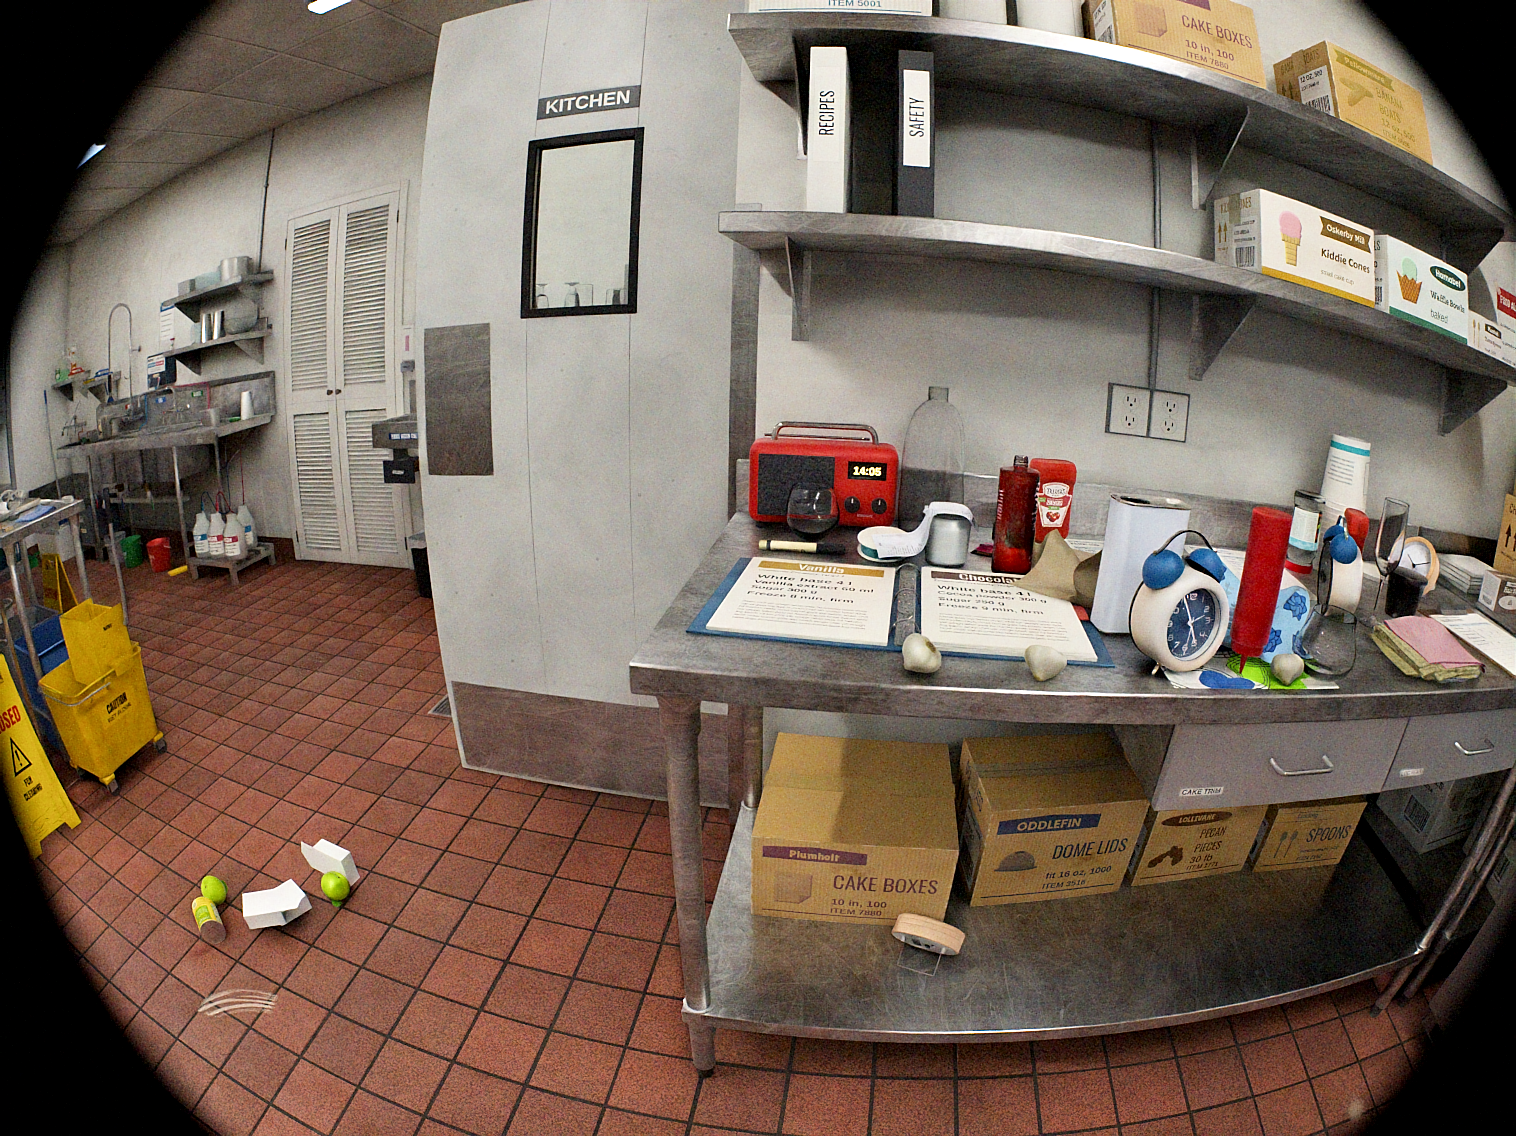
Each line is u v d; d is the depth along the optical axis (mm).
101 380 3433
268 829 1632
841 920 1284
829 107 986
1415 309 954
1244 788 832
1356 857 1268
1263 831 1299
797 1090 1124
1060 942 1201
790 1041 1245
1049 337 1322
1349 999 1079
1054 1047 1183
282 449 3655
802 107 1143
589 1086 1092
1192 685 785
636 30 1374
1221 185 1161
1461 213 879
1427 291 935
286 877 1473
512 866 1698
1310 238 967
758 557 1173
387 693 2470
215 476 3783
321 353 3429
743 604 985
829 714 1622
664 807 1996
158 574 3481
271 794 1787
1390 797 1386
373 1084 968
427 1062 1064
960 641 875
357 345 3407
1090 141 1181
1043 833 1262
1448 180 789
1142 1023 985
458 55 1414
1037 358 1338
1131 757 968
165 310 3454
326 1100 887
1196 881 1314
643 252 1555
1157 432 1336
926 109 970
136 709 1685
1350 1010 1045
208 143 2790
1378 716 740
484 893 1583
